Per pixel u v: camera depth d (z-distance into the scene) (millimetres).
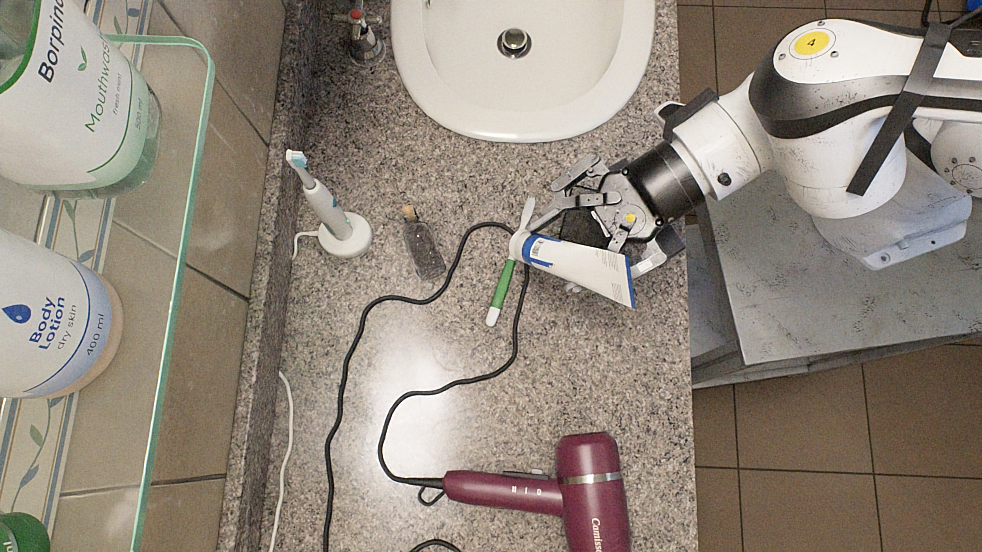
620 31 959
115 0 493
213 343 686
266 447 800
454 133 922
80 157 311
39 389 305
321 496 803
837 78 461
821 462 1618
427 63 938
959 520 1583
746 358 914
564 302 861
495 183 903
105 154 320
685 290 864
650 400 829
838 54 463
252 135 773
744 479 1608
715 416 1646
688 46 1907
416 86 929
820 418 1644
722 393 1660
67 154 305
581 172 670
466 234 878
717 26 1923
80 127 298
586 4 1109
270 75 826
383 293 865
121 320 336
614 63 937
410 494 803
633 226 654
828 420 1643
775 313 929
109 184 340
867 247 917
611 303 861
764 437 1633
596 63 1070
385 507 799
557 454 765
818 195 549
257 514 778
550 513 759
